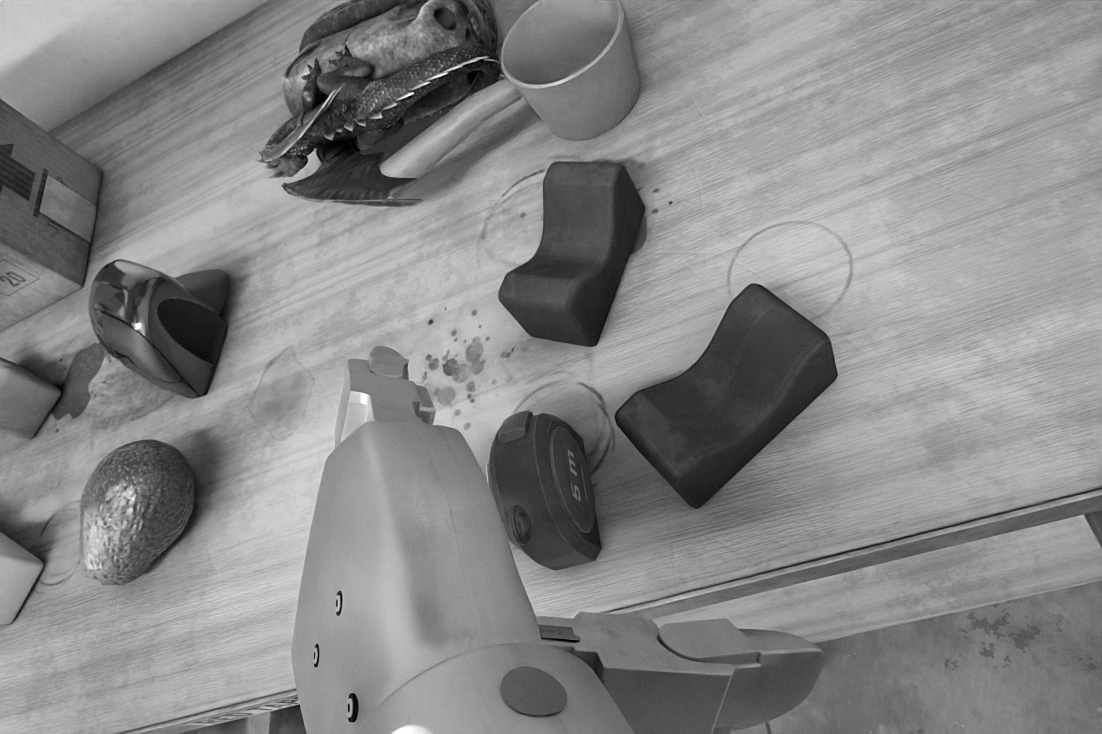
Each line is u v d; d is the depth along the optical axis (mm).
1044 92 383
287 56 719
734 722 191
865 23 448
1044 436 319
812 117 436
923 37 427
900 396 351
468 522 164
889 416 349
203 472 530
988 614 1032
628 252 444
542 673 129
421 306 507
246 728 577
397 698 127
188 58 806
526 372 448
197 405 563
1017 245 357
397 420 202
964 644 1029
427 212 543
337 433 238
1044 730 956
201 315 568
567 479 349
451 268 510
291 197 622
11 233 649
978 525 318
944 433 336
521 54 502
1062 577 836
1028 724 965
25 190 679
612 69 459
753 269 412
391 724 123
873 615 899
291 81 520
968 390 339
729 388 357
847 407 359
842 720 1053
